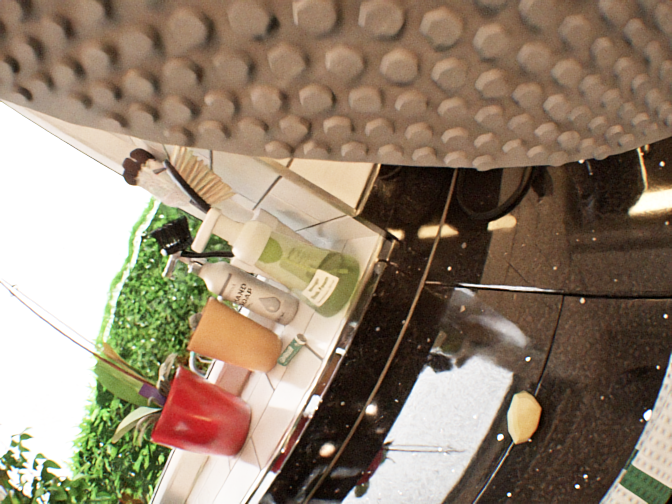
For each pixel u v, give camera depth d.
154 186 0.360
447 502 0.110
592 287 0.104
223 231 0.265
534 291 0.149
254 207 0.431
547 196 0.164
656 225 0.063
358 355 0.245
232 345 0.335
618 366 0.065
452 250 0.252
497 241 0.202
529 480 0.075
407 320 0.262
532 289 0.151
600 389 0.070
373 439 0.209
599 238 0.108
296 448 0.221
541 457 0.079
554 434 0.082
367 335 0.249
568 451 0.066
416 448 0.165
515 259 0.176
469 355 0.176
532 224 0.171
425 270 0.274
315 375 0.260
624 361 0.062
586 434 0.062
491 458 0.109
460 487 0.111
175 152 0.258
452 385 0.174
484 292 0.193
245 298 0.371
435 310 0.236
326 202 0.264
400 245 0.266
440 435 0.155
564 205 0.145
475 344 0.176
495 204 0.220
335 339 0.263
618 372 0.063
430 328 0.230
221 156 0.278
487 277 0.197
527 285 0.156
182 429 0.270
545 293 0.140
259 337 0.356
